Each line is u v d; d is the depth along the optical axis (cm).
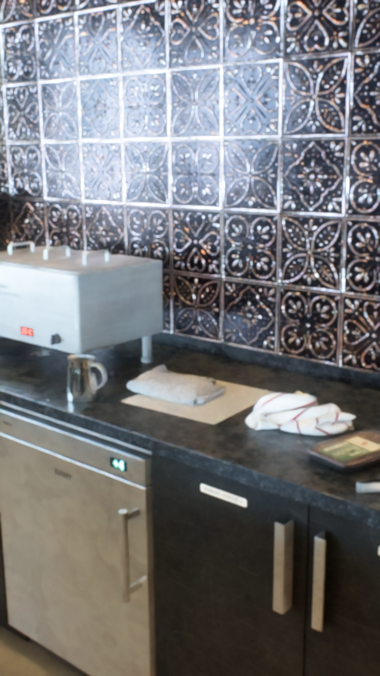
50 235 286.8
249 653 171.3
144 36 239.2
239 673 174.5
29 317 222.9
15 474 219.2
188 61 229.9
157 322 234.5
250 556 165.5
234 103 222.5
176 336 254.3
